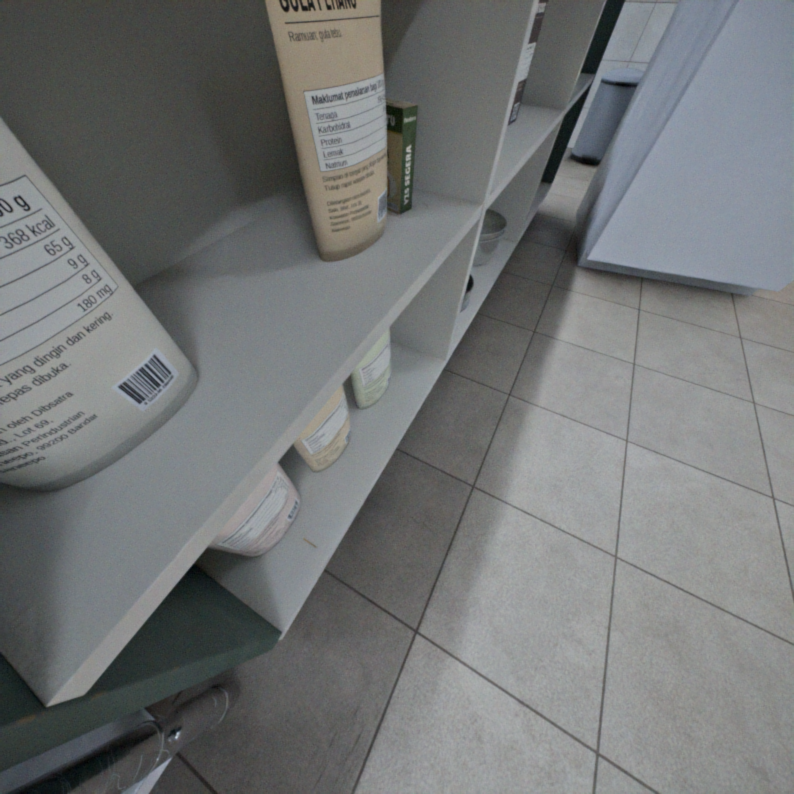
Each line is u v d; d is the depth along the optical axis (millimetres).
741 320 982
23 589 151
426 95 367
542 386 815
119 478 185
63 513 173
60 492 180
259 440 201
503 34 303
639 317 989
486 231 977
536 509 623
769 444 715
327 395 240
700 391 808
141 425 192
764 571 559
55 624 143
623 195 911
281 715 446
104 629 142
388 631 504
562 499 636
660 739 433
